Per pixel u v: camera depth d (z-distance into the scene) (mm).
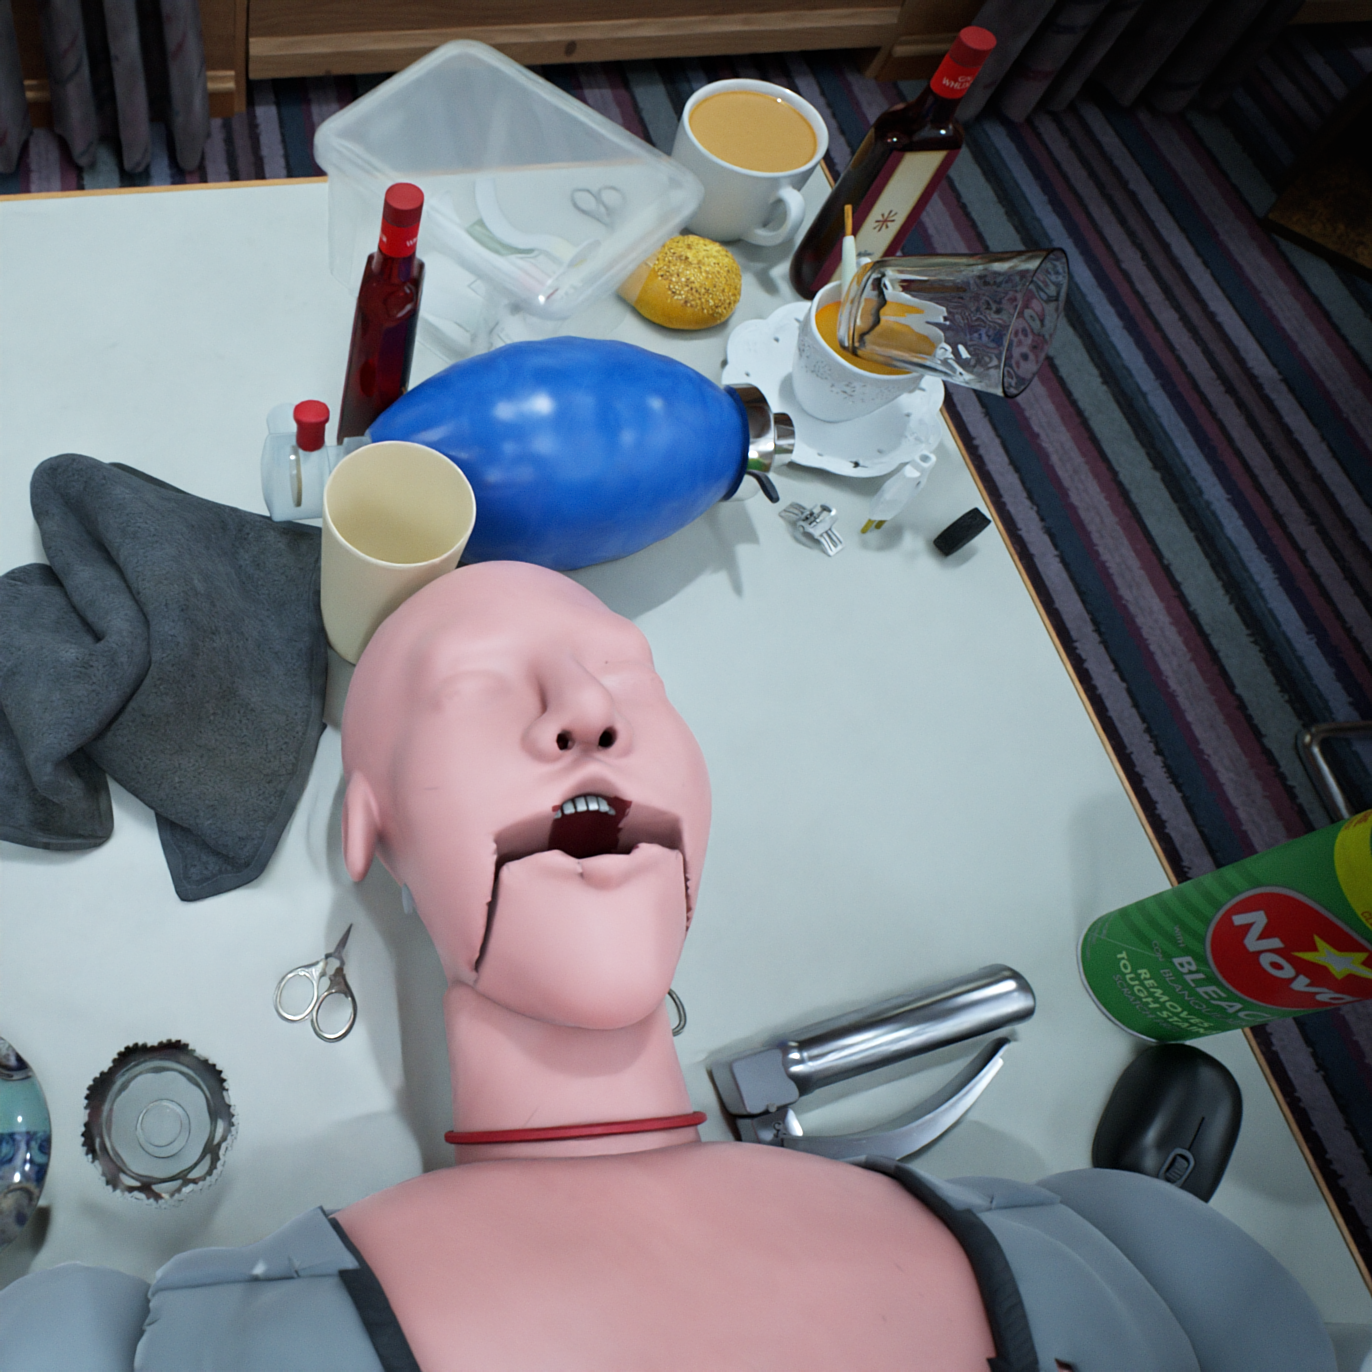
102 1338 372
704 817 413
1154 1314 363
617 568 667
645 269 744
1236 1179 521
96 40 1757
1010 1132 528
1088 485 1635
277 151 1924
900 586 666
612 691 427
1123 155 1965
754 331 741
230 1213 506
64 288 760
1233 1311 372
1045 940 571
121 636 559
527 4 1851
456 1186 389
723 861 586
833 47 1969
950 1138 527
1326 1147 1229
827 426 714
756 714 625
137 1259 497
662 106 1999
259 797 580
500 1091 419
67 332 743
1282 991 468
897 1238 352
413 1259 357
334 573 560
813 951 565
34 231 784
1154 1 1868
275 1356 332
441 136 1950
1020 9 1804
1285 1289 377
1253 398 1717
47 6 1658
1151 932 520
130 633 566
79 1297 385
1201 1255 384
